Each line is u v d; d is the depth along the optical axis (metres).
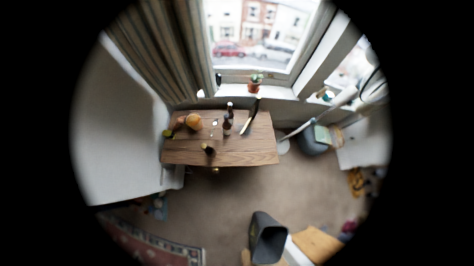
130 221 0.595
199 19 0.187
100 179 0.177
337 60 0.317
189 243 0.598
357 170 0.860
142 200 0.709
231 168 1.004
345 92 0.291
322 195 0.801
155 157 0.563
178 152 0.587
